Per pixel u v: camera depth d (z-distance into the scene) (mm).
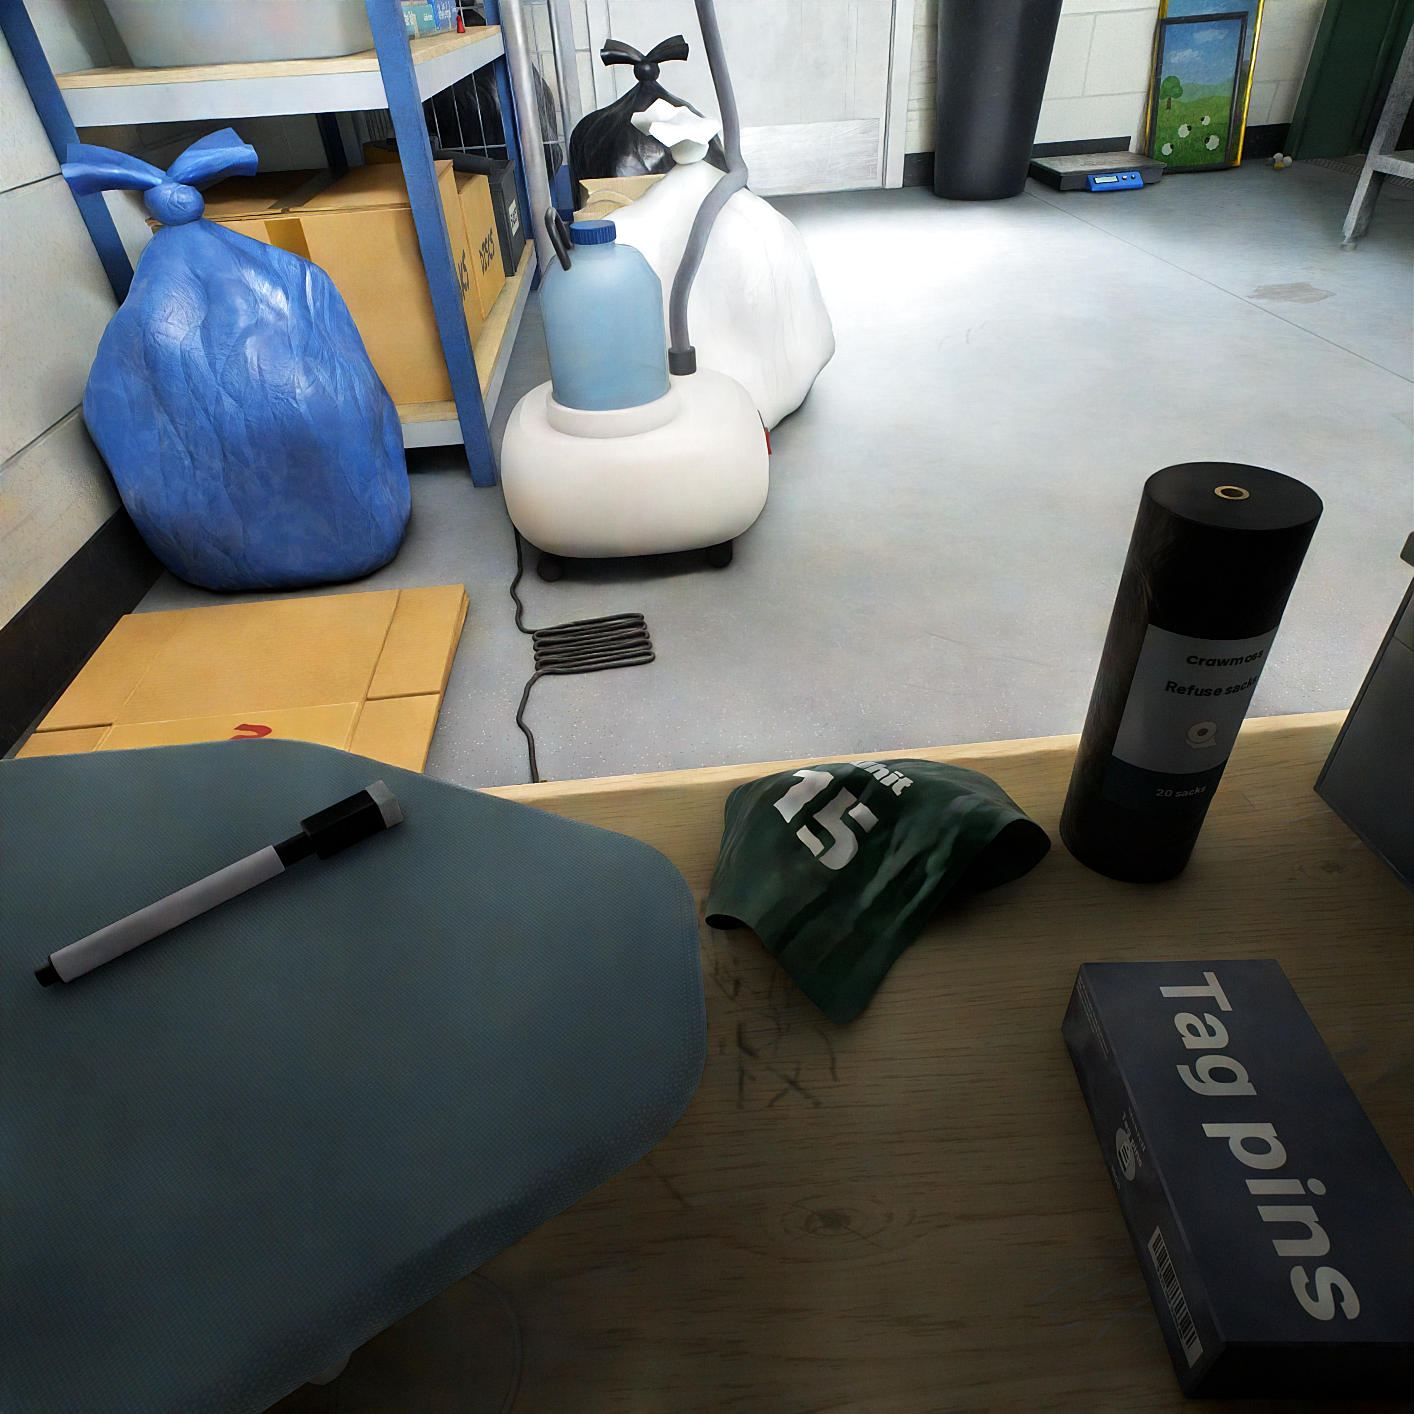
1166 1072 329
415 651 1062
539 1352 311
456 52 1492
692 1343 311
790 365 1545
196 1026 306
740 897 407
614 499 1104
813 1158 357
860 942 424
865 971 411
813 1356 306
